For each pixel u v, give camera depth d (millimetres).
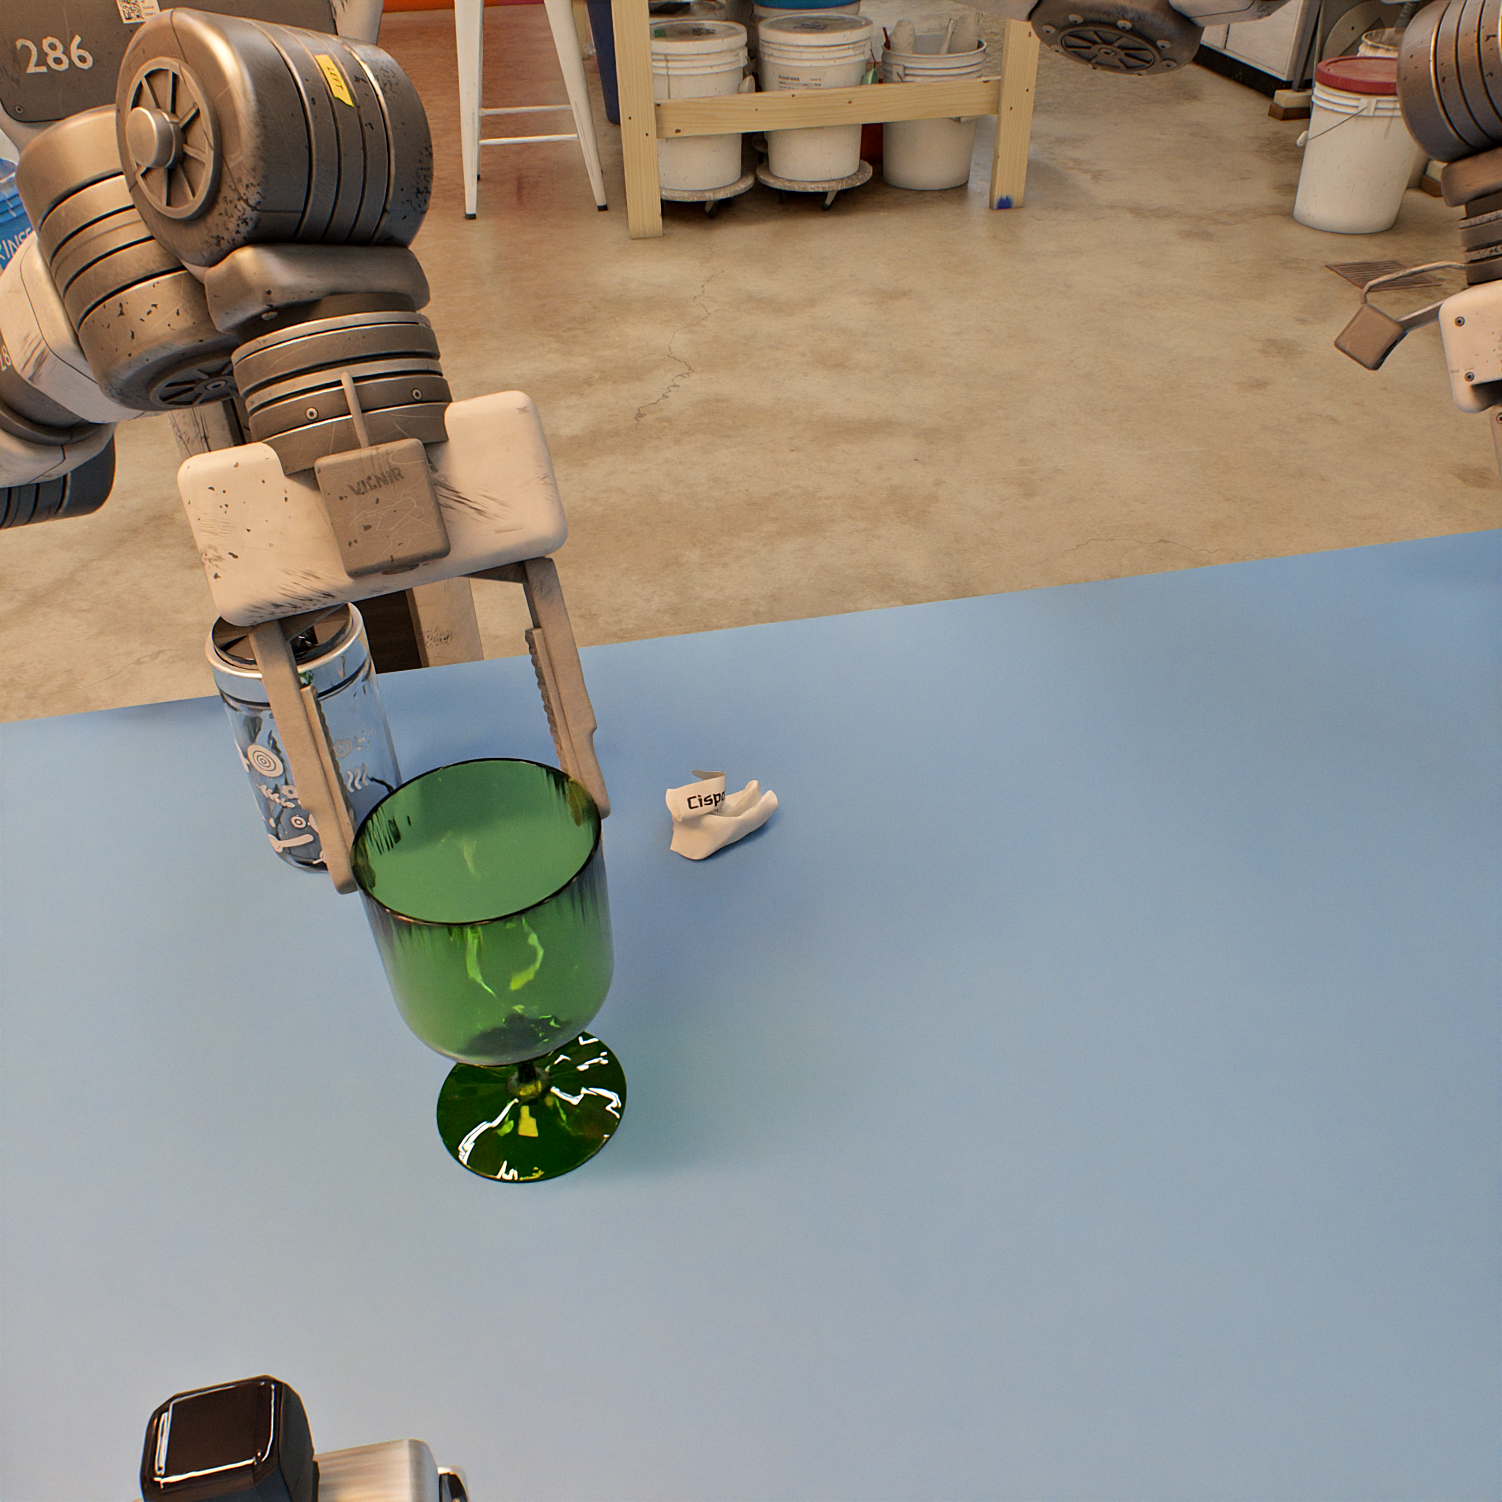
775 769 660
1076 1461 399
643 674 728
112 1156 492
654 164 3506
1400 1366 419
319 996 551
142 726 701
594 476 2514
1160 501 2384
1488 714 682
